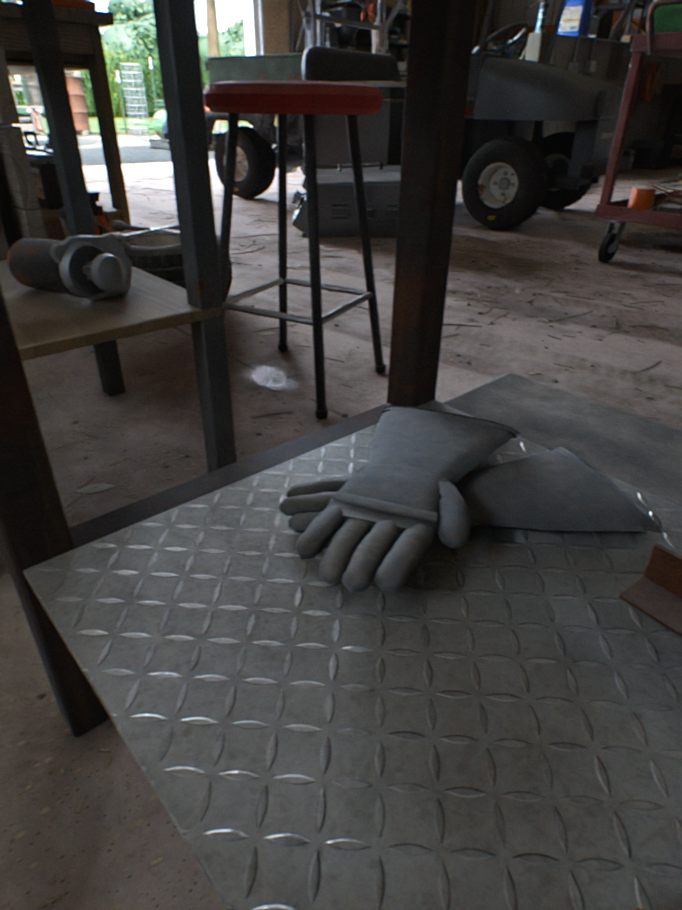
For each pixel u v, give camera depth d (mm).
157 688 409
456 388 1425
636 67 2214
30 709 660
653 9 2038
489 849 323
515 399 1145
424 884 308
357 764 364
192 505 596
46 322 828
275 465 676
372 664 429
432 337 762
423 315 732
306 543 476
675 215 2273
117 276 860
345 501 527
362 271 2414
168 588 494
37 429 472
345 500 528
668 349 1674
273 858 318
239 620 464
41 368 1500
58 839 544
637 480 901
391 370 799
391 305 2009
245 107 1031
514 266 2522
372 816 337
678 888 308
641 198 2412
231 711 395
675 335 1778
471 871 314
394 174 2761
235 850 321
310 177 1100
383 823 334
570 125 5875
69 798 577
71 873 521
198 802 343
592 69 5666
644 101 6440
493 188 3231
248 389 1405
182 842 543
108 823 557
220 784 352
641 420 1074
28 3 990
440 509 519
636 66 2213
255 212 3687
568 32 5465
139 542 545
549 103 2854
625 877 312
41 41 1020
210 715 392
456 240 2995
